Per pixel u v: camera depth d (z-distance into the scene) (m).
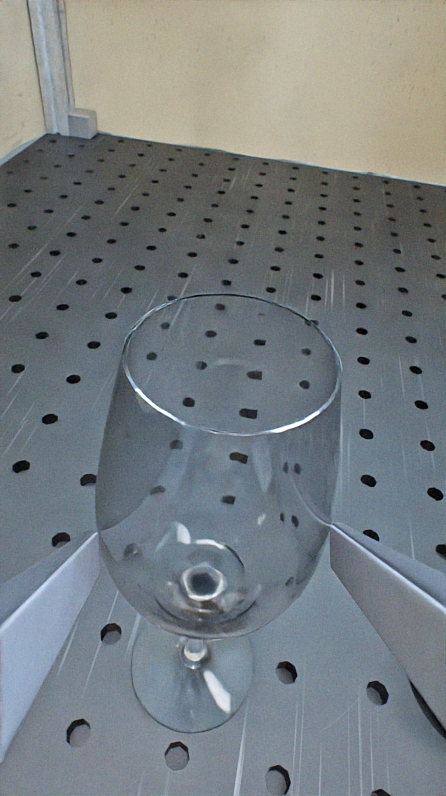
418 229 0.731
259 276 0.598
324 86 0.810
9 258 0.578
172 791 0.245
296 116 0.847
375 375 0.484
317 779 0.253
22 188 0.714
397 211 0.771
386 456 0.411
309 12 0.748
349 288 0.596
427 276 0.633
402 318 0.560
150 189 0.750
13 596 0.095
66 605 0.120
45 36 0.792
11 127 0.799
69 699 0.269
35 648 0.097
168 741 0.259
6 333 0.482
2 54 0.740
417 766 0.261
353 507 0.373
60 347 0.474
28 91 0.814
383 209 0.772
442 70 0.766
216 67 0.817
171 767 0.261
